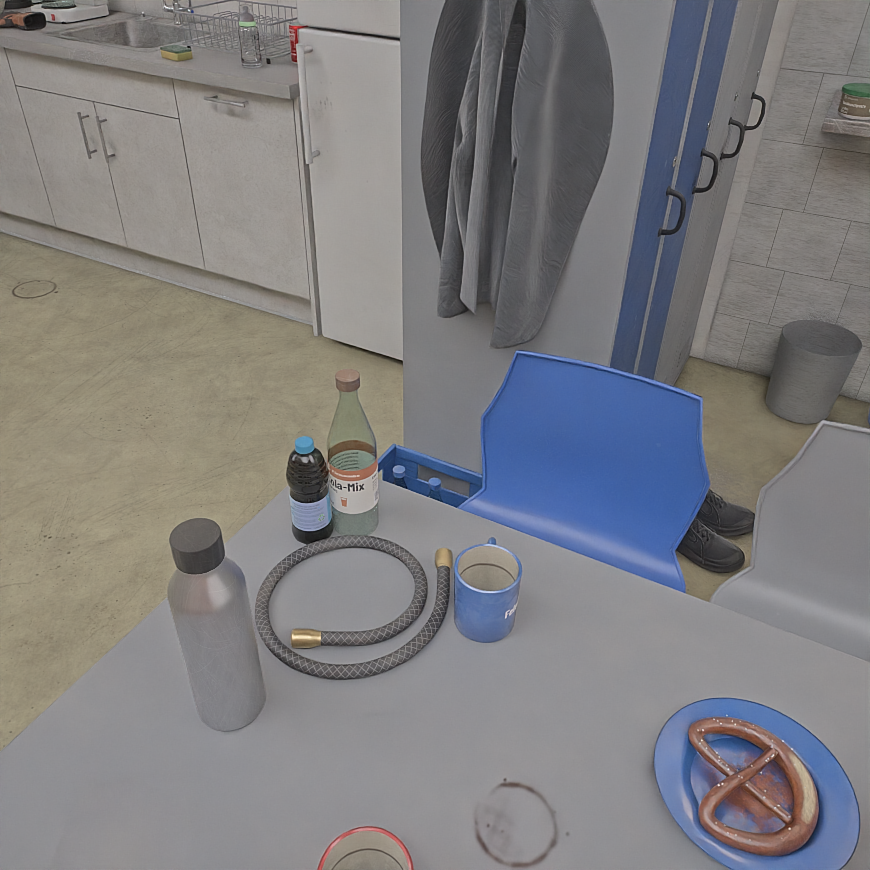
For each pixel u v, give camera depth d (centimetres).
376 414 263.4
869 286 254.3
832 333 263.4
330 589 104.8
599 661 96.3
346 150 248.0
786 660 97.0
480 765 85.2
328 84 238.9
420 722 89.2
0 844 78.1
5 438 249.6
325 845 78.3
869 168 237.4
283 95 249.8
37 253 359.8
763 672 95.5
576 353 167.9
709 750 84.3
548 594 104.8
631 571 144.8
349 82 235.1
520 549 111.4
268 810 81.0
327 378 280.7
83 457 242.6
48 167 327.9
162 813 80.6
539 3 126.8
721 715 88.7
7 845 78.0
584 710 90.8
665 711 91.0
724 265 273.2
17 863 76.7
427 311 181.2
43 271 345.2
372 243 262.0
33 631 189.5
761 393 277.4
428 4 144.3
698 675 95.0
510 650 97.4
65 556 209.2
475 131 143.4
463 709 90.7
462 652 97.0
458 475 196.7
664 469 139.2
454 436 197.7
